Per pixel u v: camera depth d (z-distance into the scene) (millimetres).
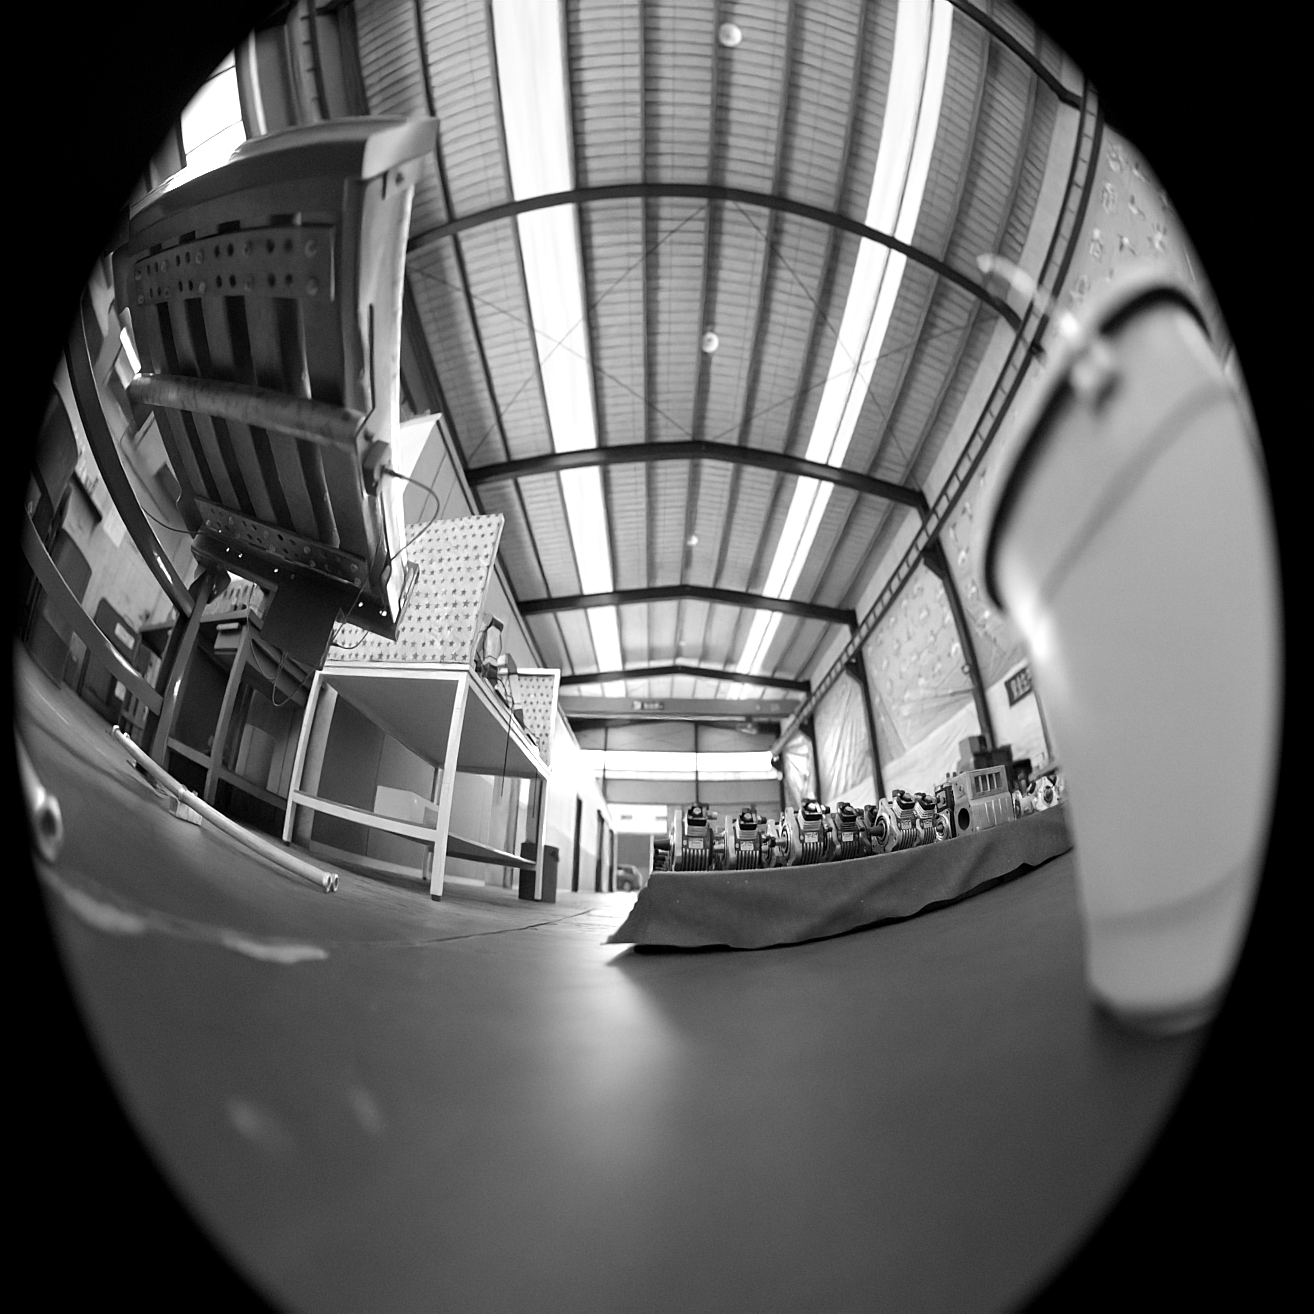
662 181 5581
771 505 12365
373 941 405
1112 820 83
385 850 2314
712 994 419
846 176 4751
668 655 21222
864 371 8284
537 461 10752
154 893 109
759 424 10332
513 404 9491
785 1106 153
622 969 572
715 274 7287
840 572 14402
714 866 1201
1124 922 61
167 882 146
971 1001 198
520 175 5091
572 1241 65
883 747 13114
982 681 7969
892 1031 210
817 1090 162
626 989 445
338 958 280
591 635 18927
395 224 309
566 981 460
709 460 11640
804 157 4709
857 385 8655
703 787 25172
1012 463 140
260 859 593
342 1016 172
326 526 753
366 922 501
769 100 3904
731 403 10013
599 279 7240
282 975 174
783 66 3207
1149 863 52
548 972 498
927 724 10451
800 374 8818
